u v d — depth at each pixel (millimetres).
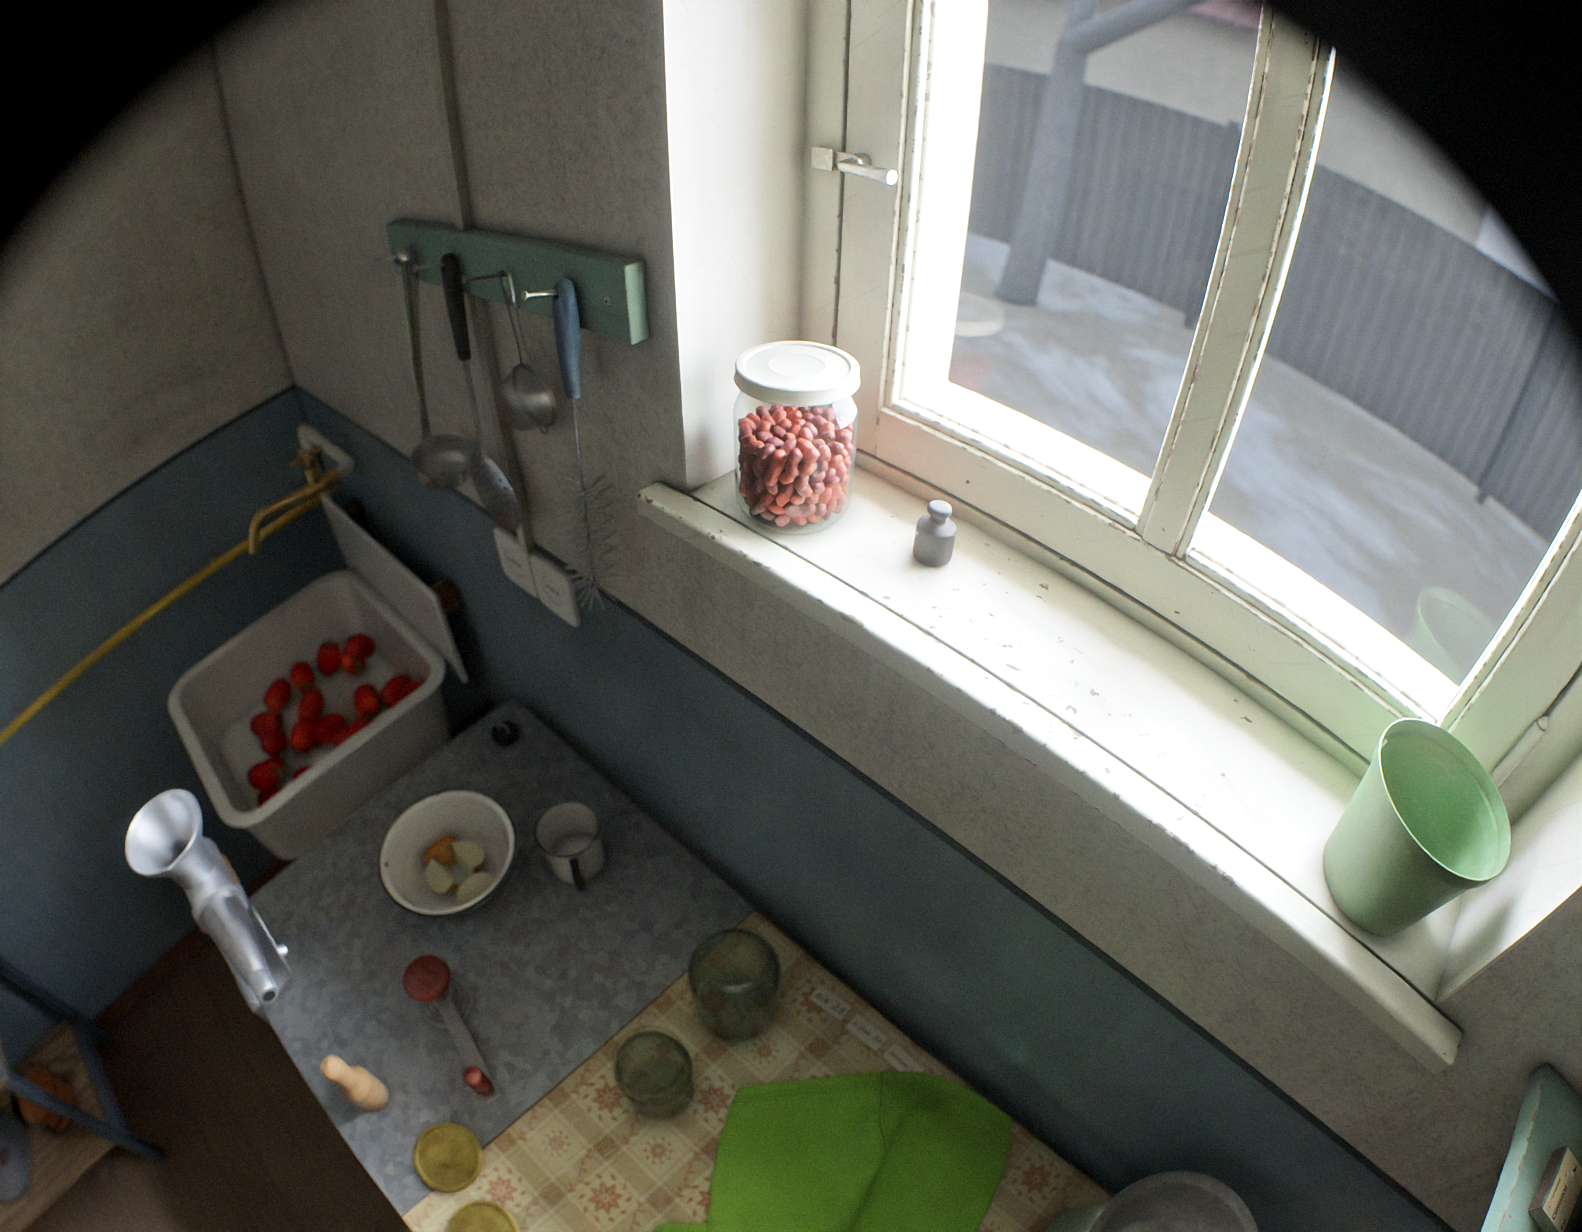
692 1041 990
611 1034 993
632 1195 872
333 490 1459
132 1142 1414
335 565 1678
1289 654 496
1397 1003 394
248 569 1498
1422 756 415
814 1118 929
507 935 1072
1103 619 587
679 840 1222
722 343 589
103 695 1344
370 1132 899
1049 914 668
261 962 777
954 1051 981
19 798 1255
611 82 410
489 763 1242
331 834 1163
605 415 686
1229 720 529
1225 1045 585
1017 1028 828
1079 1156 908
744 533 640
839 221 535
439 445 910
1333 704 488
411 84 527
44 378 883
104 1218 1400
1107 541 564
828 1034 995
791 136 484
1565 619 304
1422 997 395
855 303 581
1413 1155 462
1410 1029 386
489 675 1439
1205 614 535
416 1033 983
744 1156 901
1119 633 578
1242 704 539
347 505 1452
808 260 580
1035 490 583
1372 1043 453
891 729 679
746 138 461
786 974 1044
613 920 1088
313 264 933
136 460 1142
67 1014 1526
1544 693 339
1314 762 507
